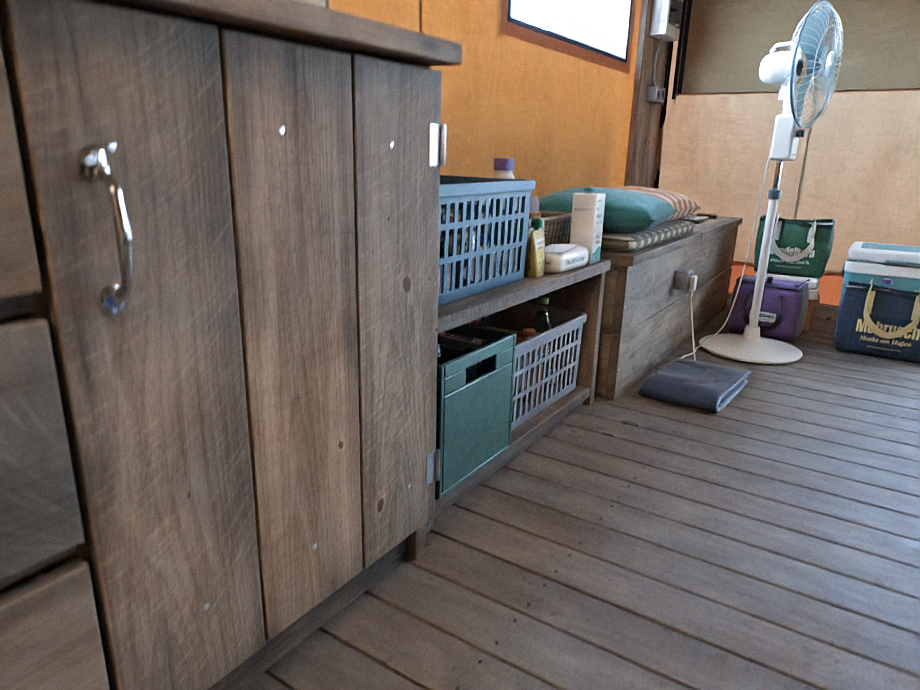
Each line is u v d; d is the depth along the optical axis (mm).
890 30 2783
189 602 762
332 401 908
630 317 2031
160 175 636
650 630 1062
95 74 569
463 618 1078
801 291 2671
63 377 602
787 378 2296
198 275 692
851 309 2564
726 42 3136
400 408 1049
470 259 1339
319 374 876
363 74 843
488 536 1309
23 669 612
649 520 1381
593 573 1202
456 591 1143
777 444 1769
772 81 2341
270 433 821
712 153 3304
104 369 625
